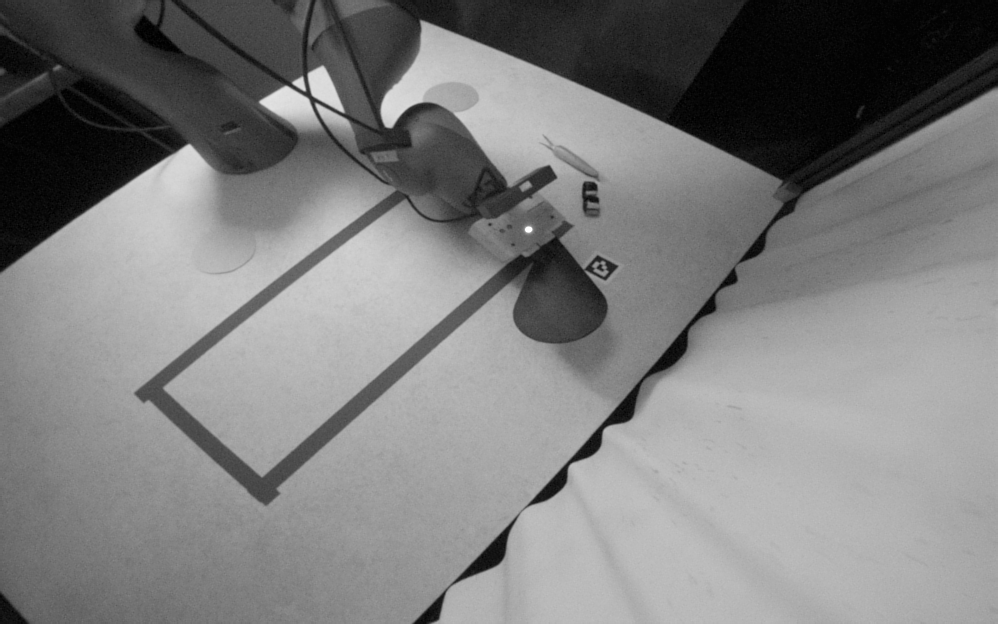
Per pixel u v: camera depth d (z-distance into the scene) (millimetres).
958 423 150
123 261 581
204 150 582
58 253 583
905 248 284
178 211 616
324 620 418
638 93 1169
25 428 484
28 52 661
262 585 430
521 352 545
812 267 389
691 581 207
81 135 1623
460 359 539
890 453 166
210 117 519
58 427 486
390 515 465
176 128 532
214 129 540
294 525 456
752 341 401
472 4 1170
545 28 1116
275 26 1151
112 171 1547
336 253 593
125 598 416
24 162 1564
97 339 534
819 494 195
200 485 469
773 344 364
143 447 482
